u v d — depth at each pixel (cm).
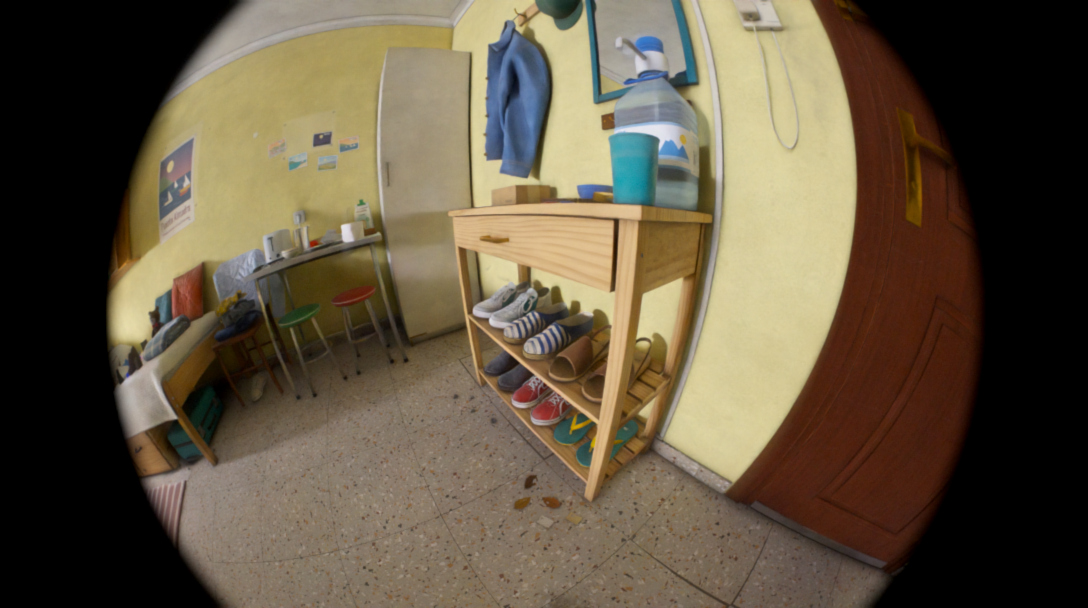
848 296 24.4
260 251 86.6
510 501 63.7
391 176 106.5
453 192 132.1
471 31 90.2
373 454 73.4
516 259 55.8
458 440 85.7
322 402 93.5
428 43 102.6
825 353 30.2
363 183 127.8
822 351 30.9
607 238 34.4
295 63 47.3
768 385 43.7
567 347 67.4
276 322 111.1
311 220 112.2
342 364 126.0
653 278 38.0
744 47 20.7
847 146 15.2
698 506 54.5
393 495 59.7
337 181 115.1
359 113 103.5
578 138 68.8
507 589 37.2
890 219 12.2
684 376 63.1
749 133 32.0
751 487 46.9
